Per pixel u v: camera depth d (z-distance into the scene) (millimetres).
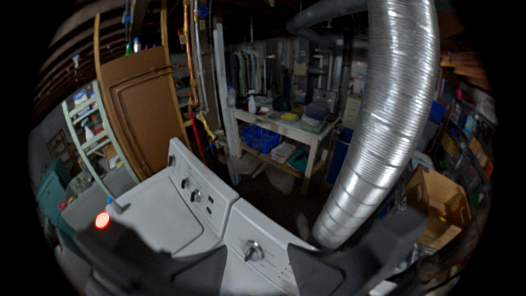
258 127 2372
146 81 869
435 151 1752
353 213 226
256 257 339
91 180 714
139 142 994
